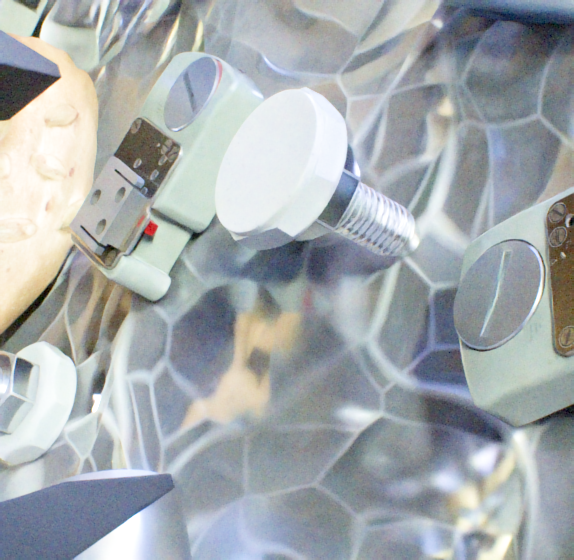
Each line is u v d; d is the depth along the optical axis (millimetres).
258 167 265
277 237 259
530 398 229
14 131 370
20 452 350
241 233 262
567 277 227
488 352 235
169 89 345
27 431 346
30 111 371
